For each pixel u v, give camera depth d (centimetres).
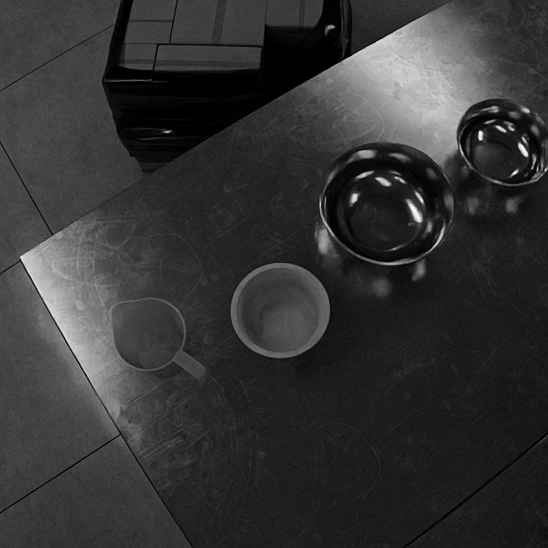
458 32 115.9
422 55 114.2
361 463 91.1
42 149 207.1
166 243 103.0
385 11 222.8
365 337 97.2
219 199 105.4
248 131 109.5
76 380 181.5
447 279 99.9
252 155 107.9
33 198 201.2
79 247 103.2
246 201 105.1
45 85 215.8
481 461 90.6
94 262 102.2
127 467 173.1
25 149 207.3
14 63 219.6
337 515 88.7
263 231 103.3
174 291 100.3
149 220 104.4
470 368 95.2
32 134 209.2
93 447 175.1
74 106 212.3
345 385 94.9
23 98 214.3
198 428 93.3
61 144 207.5
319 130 109.3
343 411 93.6
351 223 103.1
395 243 101.8
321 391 94.7
